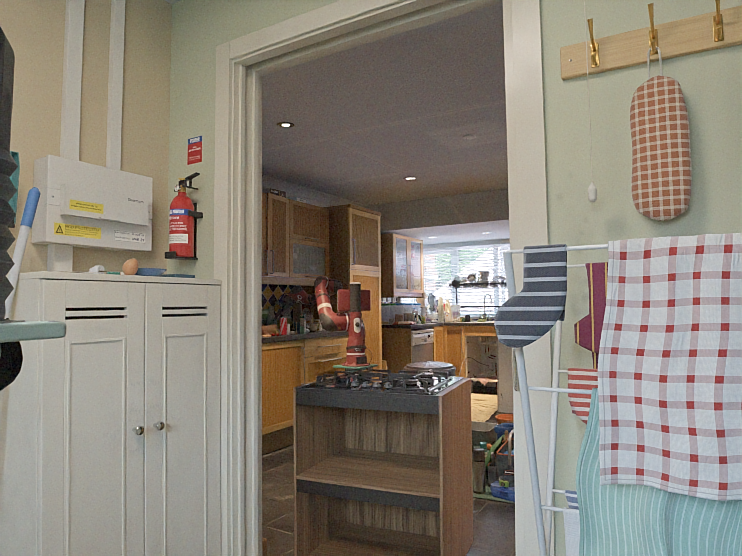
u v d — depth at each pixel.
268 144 3.935
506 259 0.825
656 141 1.111
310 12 1.682
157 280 1.608
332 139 3.835
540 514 0.937
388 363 6.277
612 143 1.218
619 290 0.738
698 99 1.130
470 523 2.392
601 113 1.233
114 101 1.819
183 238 1.860
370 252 5.440
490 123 3.520
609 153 1.221
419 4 1.524
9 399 1.386
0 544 1.389
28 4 1.601
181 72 2.023
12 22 1.560
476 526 2.713
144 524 1.541
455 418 2.183
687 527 0.749
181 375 1.674
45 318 1.320
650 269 0.718
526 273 0.805
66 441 1.353
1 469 1.397
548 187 1.291
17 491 1.349
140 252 1.919
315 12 1.671
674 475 0.691
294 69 2.679
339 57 2.554
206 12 1.964
